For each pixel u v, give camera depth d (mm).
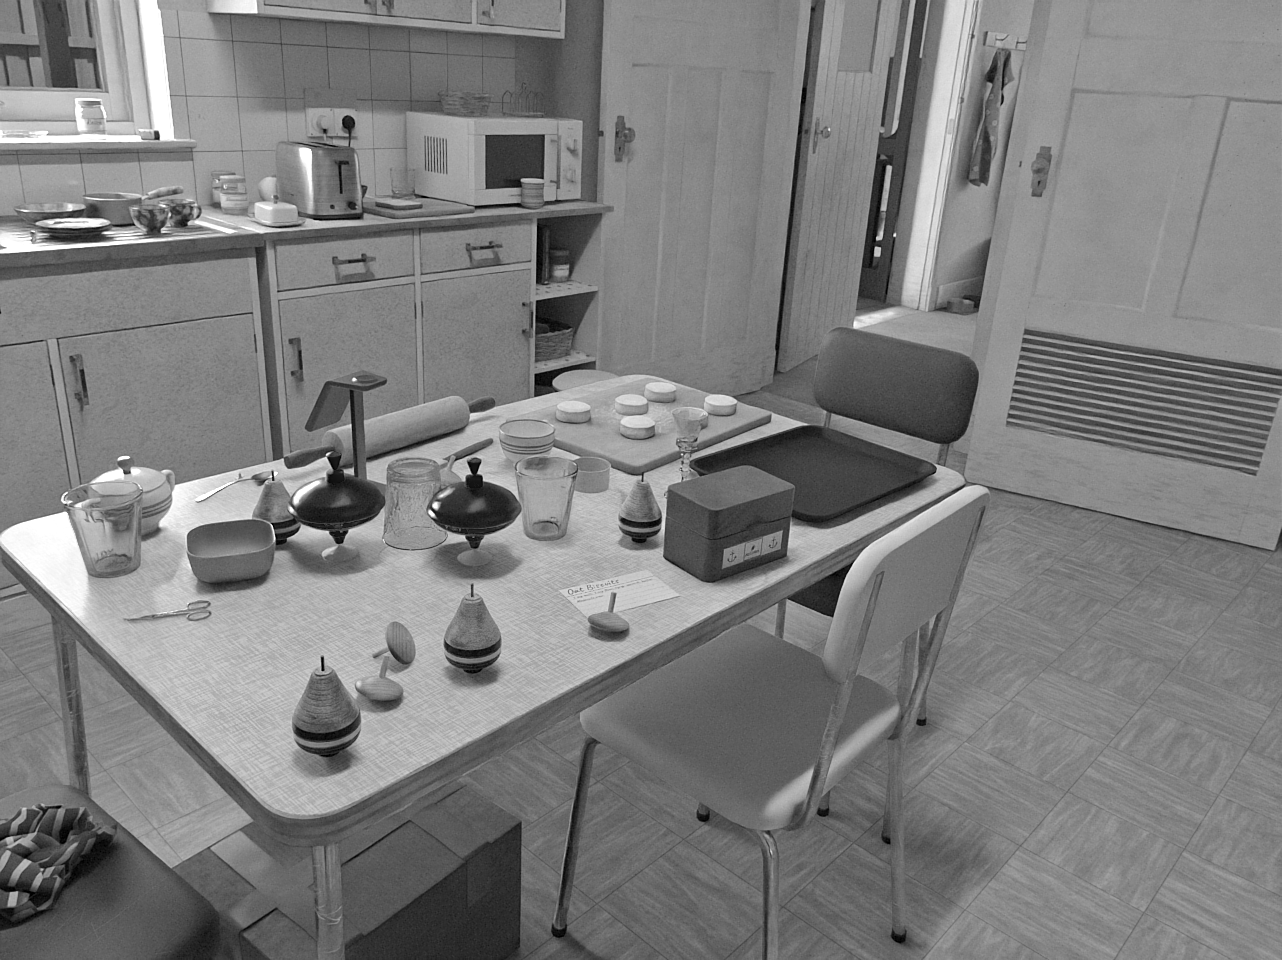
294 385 2796
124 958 1043
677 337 4182
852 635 1182
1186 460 3355
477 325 3207
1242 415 3238
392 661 1066
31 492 2377
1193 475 3334
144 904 1108
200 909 1113
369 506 1236
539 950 1654
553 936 1683
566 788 2028
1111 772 2173
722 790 1352
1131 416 3375
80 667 2323
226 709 973
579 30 3805
